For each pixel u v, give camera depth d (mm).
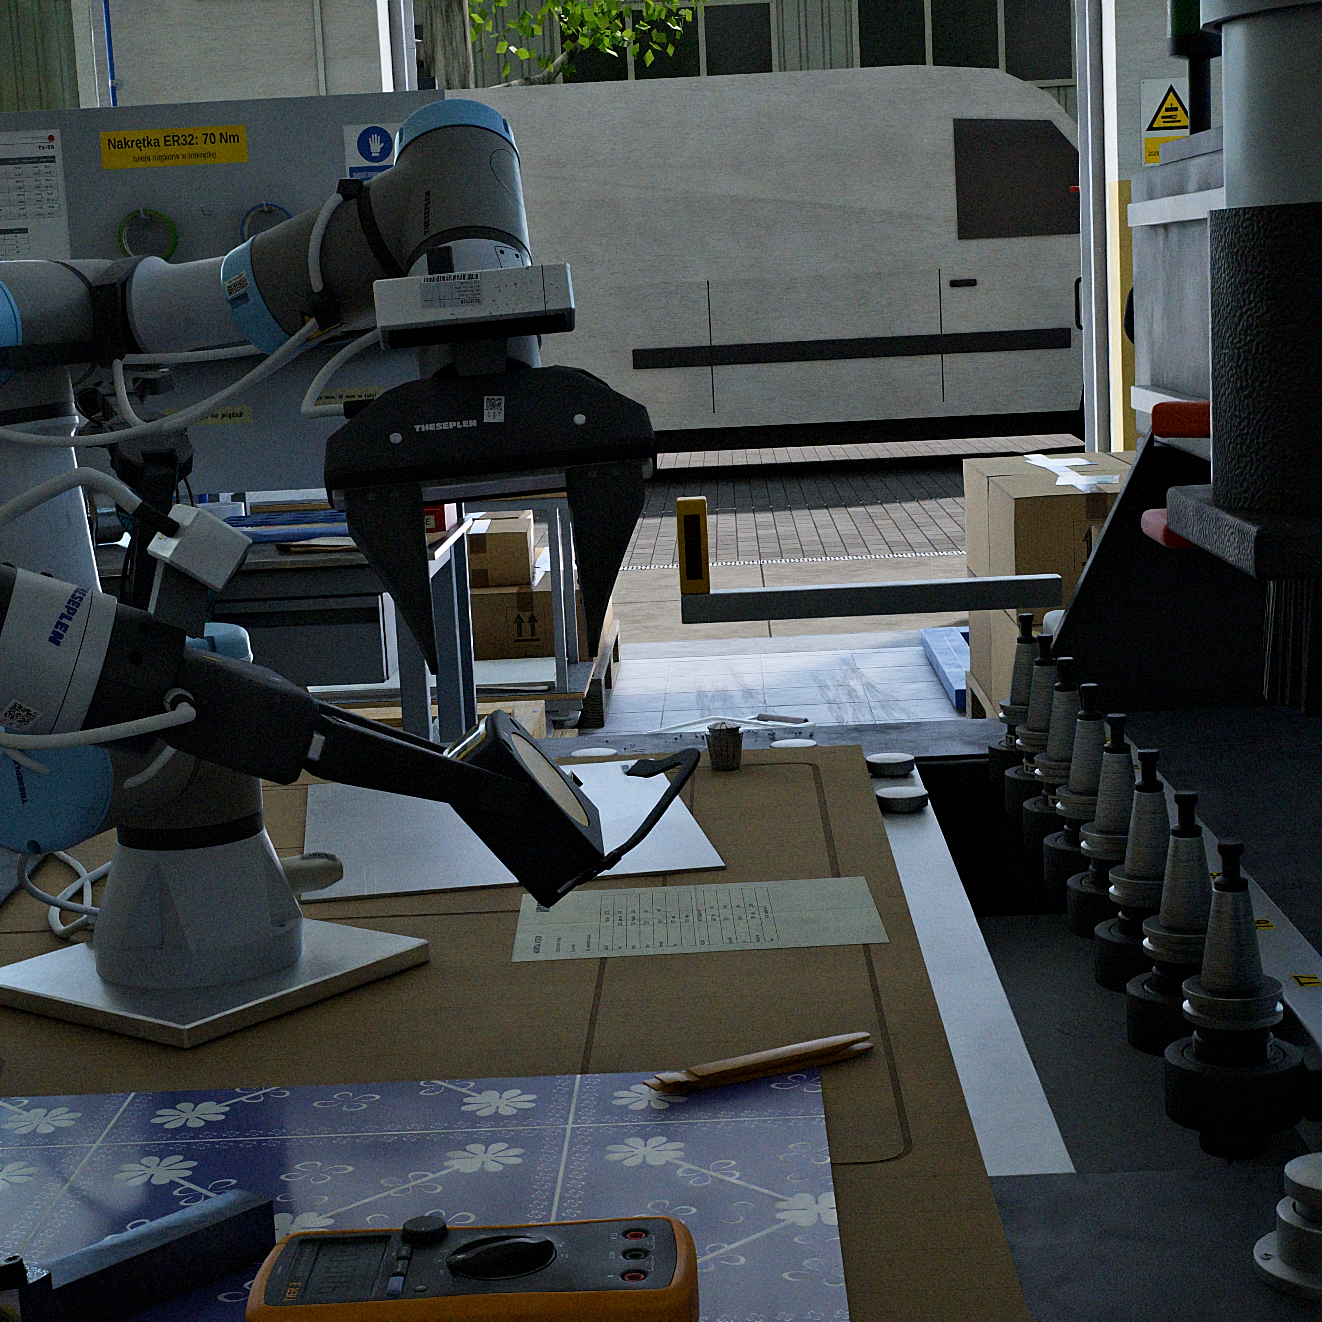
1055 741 1795
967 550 6628
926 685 7378
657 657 8191
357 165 3917
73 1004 1413
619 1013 1383
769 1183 1111
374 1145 1186
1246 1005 1201
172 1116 1244
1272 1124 1202
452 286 1090
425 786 961
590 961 1492
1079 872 1668
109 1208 1121
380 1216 1095
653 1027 1354
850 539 11464
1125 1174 1139
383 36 7954
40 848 1309
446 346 1134
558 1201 1102
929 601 2386
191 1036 1356
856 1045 1291
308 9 7860
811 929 1538
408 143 1205
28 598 943
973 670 6629
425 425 1118
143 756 974
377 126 3906
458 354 1115
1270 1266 1013
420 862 1761
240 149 3918
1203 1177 1131
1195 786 1958
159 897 1438
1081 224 8273
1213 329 570
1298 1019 1283
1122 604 2306
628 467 1116
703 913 1590
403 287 1089
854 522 12231
